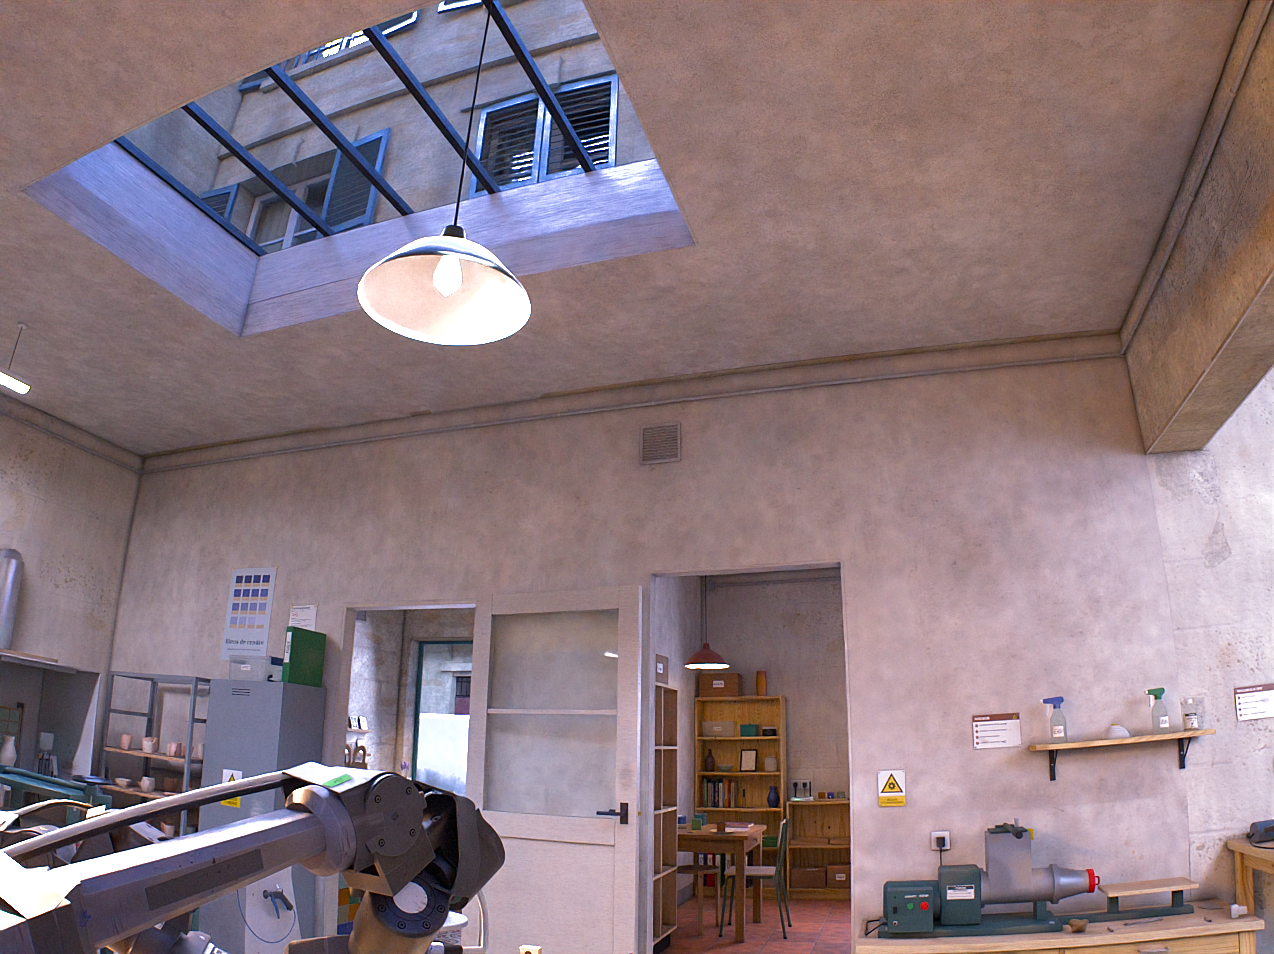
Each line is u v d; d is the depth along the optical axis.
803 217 2.994
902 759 3.440
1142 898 2.909
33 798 4.278
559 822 3.700
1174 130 2.332
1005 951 2.661
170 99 2.302
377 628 8.363
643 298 3.585
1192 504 3.345
